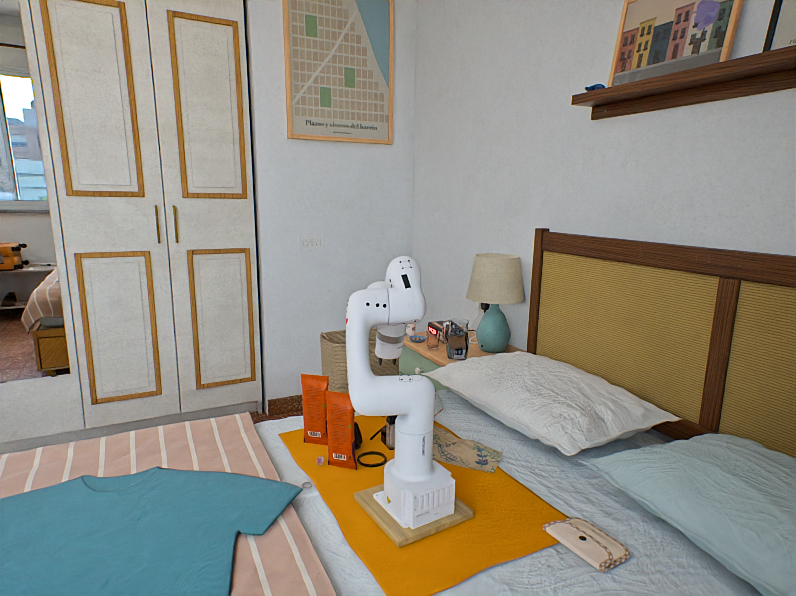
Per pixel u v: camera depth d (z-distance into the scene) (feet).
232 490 3.727
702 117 4.686
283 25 8.076
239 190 8.331
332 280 9.248
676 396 4.946
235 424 4.767
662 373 5.056
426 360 6.938
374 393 3.363
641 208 5.295
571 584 3.051
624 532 3.520
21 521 3.398
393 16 8.741
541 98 6.440
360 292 3.688
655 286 5.045
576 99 5.511
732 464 3.472
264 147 8.313
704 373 4.684
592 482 4.121
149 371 8.272
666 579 3.110
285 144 8.445
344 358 8.520
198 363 8.549
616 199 5.556
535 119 6.560
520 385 4.878
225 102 7.988
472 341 7.372
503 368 5.309
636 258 5.167
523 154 6.807
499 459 4.376
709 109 4.627
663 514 3.330
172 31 7.514
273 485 3.791
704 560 3.290
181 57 7.643
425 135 9.022
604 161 5.660
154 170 7.763
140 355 8.154
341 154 8.880
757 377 4.294
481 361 5.561
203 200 8.129
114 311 7.879
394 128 9.209
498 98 7.179
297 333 9.154
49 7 6.912
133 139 7.553
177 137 7.811
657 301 5.039
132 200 7.714
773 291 4.136
